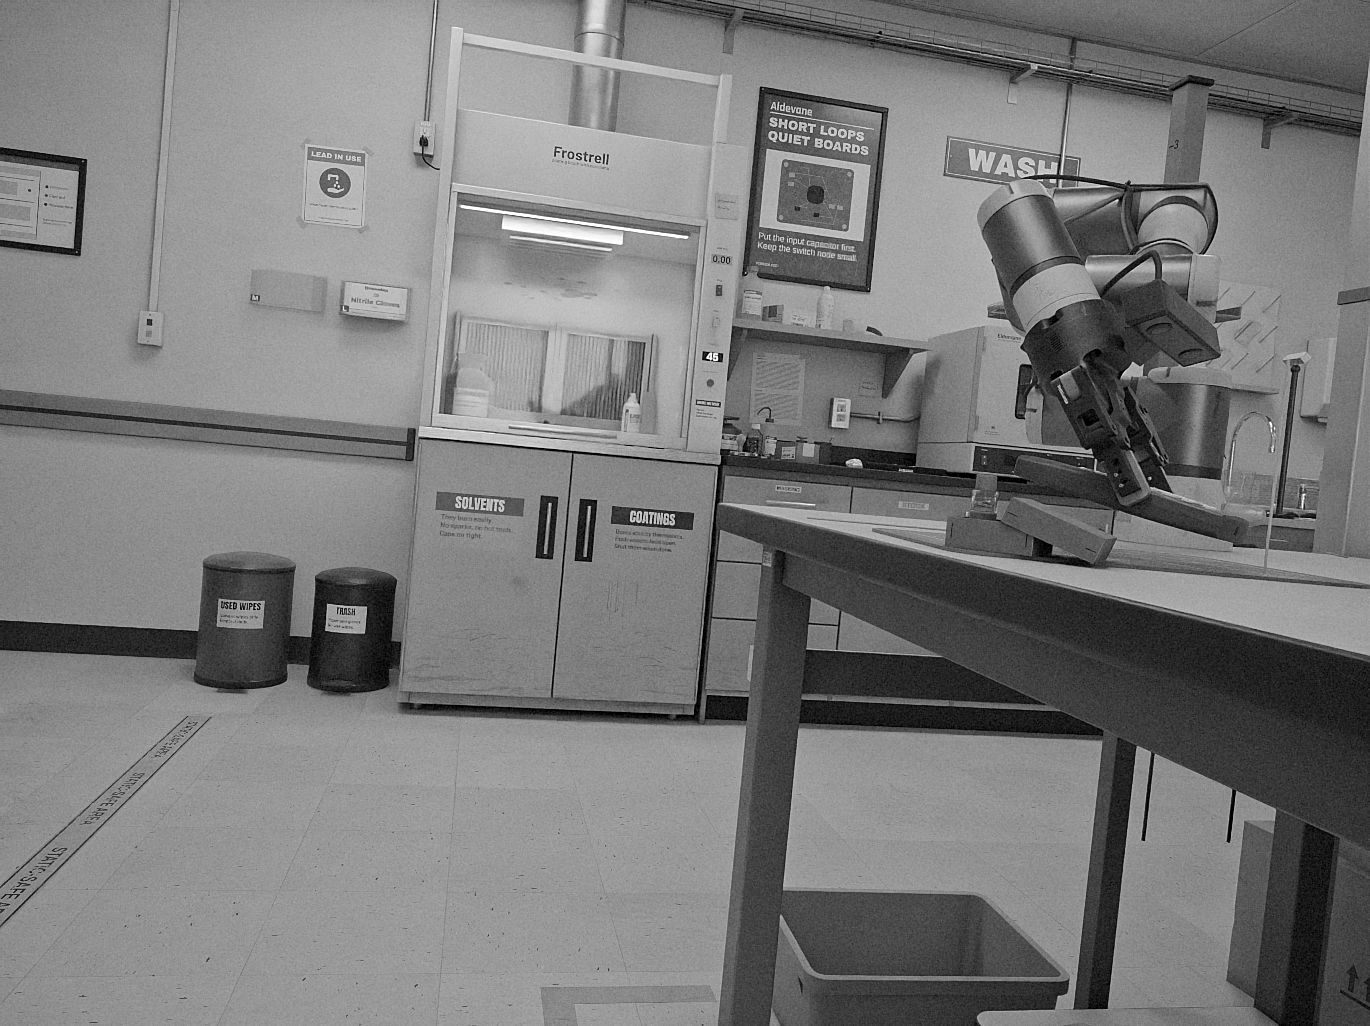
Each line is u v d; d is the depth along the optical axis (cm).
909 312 408.3
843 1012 140.3
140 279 352.8
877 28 399.2
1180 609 41.7
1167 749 50.3
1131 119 422.6
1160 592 49.3
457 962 166.9
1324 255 444.1
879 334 383.7
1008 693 126.8
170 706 300.0
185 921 172.2
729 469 333.4
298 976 158.2
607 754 292.2
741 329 373.5
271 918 176.1
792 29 392.7
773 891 116.8
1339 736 33.2
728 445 372.1
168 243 353.9
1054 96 415.3
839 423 400.5
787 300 398.2
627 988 163.6
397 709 320.0
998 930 164.7
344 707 316.6
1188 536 112.8
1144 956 192.8
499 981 162.2
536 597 319.4
